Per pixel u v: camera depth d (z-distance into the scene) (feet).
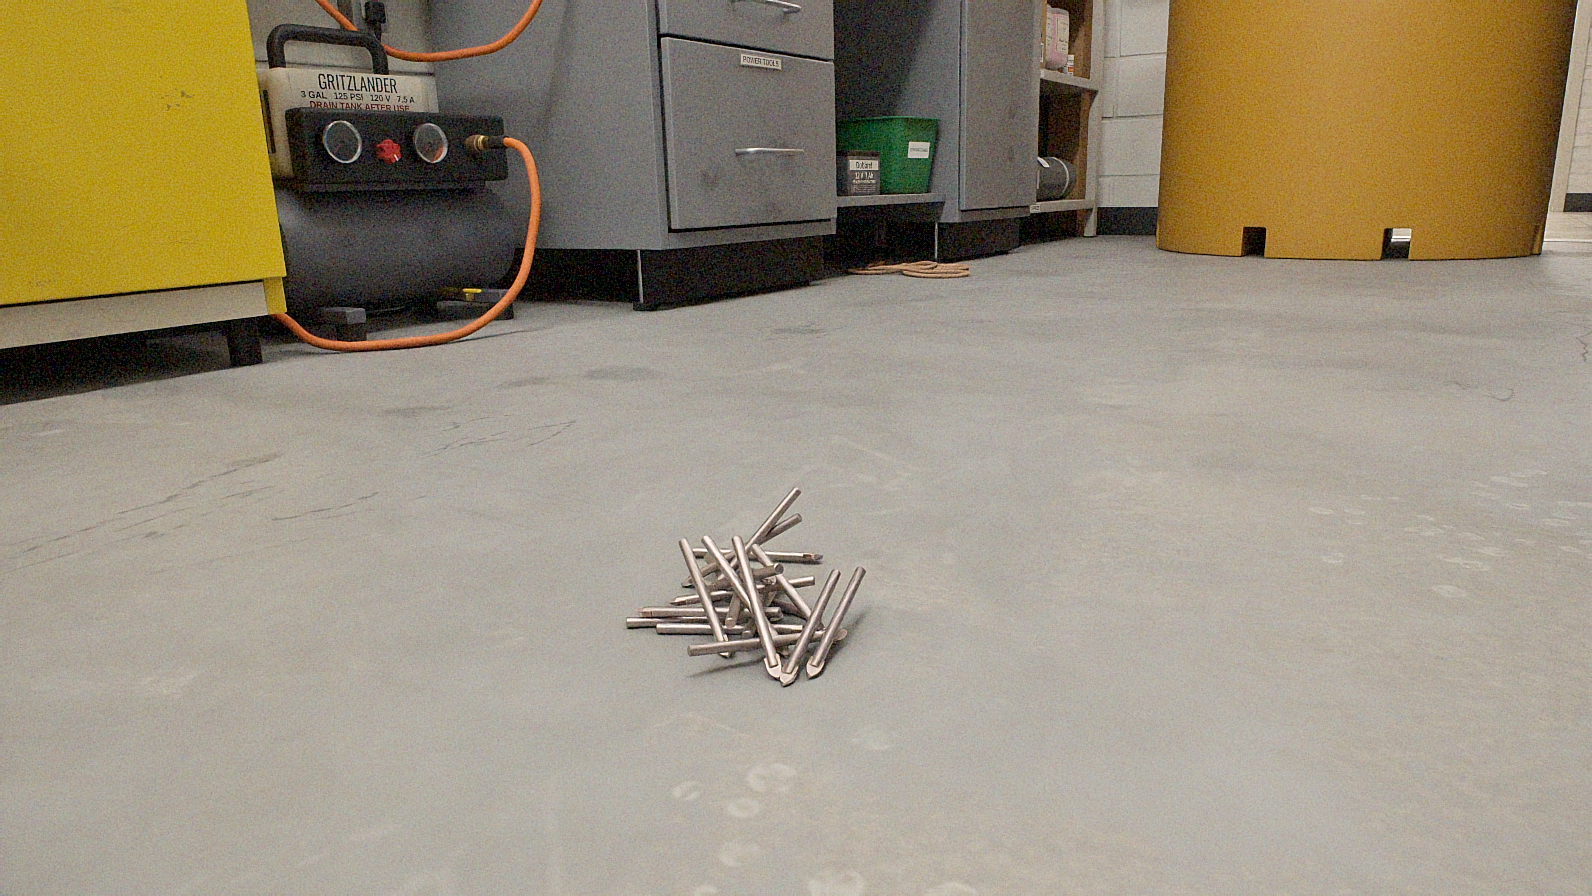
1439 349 3.593
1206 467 2.182
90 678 1.326
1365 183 7.375
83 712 1.235
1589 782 1.011
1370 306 4.832
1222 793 1.020
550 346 4.176
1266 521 1.828
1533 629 1.361
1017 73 8.274
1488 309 4.647
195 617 1.520
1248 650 1.329
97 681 1.317
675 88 4.952
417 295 4.998
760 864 0.933
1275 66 7.536
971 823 0.985
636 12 4.836
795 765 1.094
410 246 4.715
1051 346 3.846
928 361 3.583
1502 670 1.251
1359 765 1.059
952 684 1.263
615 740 1.152
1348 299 5.127
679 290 5.418
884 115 7.974
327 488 2.194
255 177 3.709
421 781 1.078
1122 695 1.223
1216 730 1.138
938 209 7.903
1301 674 1.260
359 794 1.055
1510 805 0.980
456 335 4.352
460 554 1.767
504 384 3.359
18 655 1.398
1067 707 1.199
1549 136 7.478
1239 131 7.863
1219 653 1.324
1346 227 7.501
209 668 1.350
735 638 1.409
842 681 1.278
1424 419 2.561
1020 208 8.826
